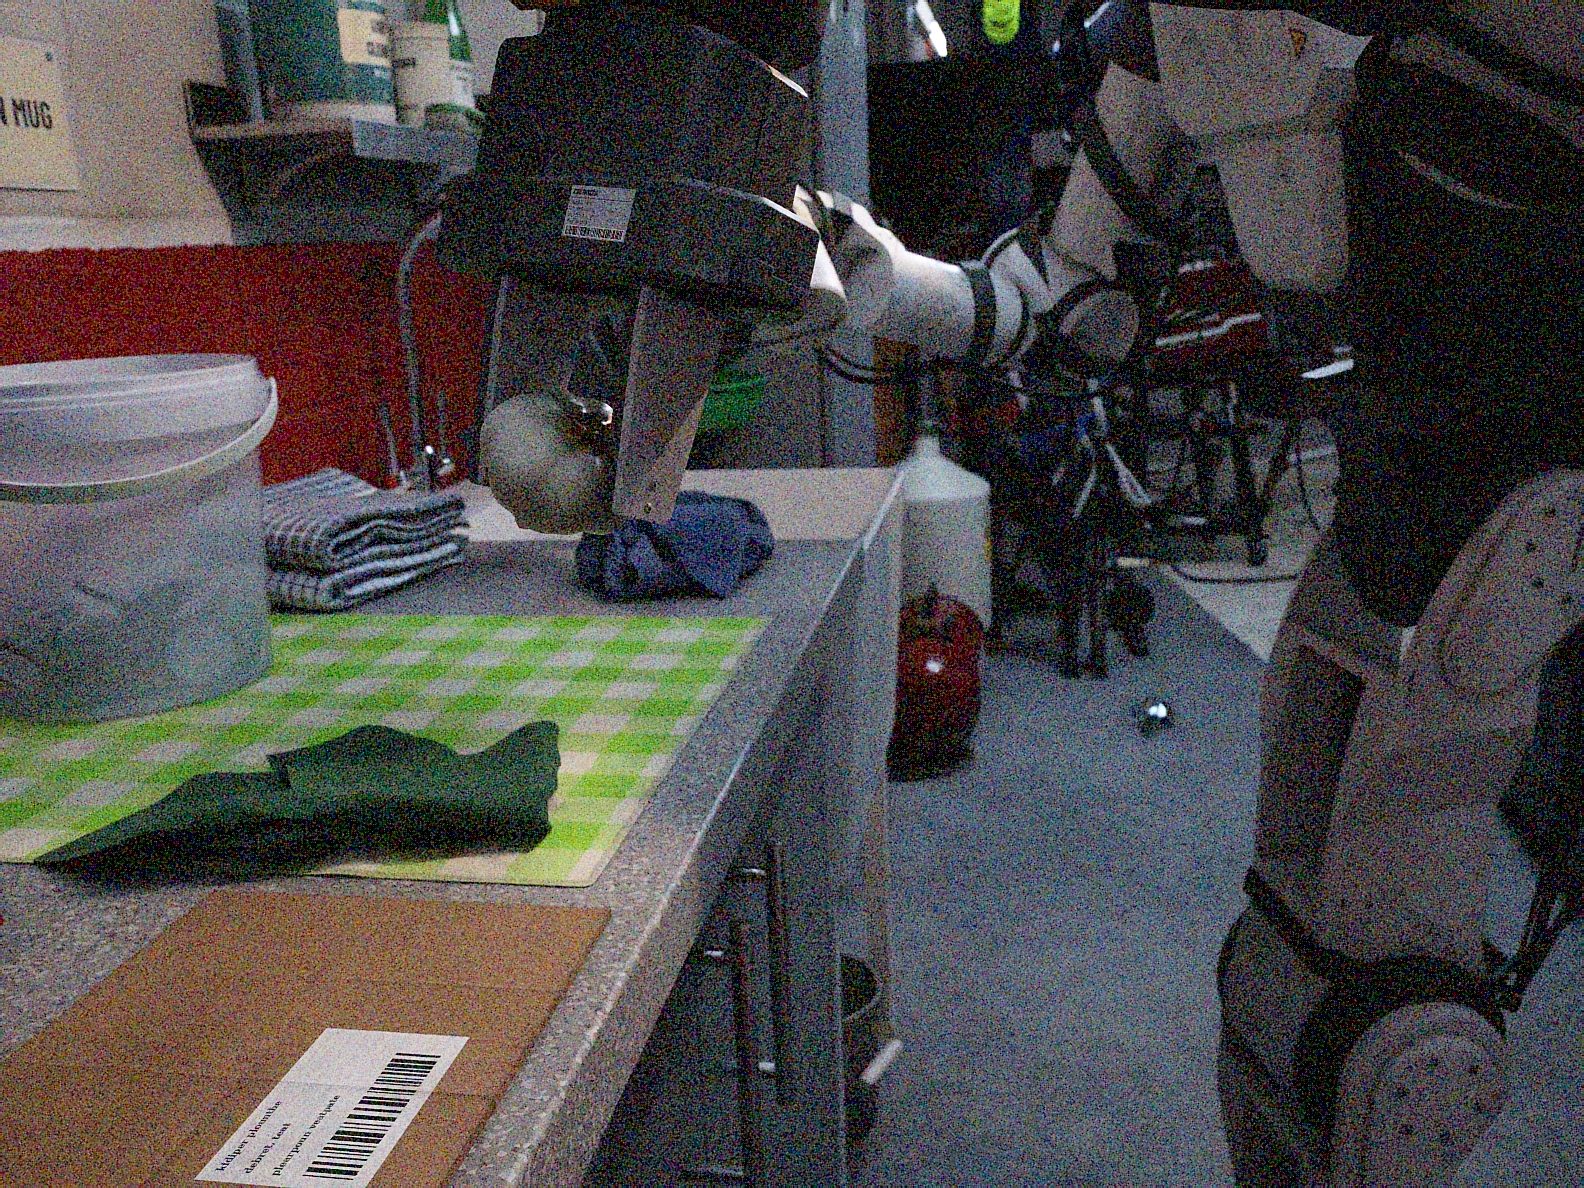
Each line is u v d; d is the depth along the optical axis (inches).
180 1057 17.26
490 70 71.26
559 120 14.44
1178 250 42.84
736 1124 33.63
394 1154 15.24
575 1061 17.13
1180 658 146.27
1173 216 41.34
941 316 40.26
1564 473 30.61
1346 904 33.88
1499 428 32.77
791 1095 31.75
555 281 16.14
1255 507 182.04
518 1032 17.50
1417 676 31.31
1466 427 33.57
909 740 116.91
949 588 138.69
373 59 51.03
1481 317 28.96
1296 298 32.33
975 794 113.50
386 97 51.87
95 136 44.28
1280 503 222.27
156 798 25.96
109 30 44.93
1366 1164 33.78
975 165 128.40
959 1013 81.99
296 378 56.41
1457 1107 33.46
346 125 48.11
